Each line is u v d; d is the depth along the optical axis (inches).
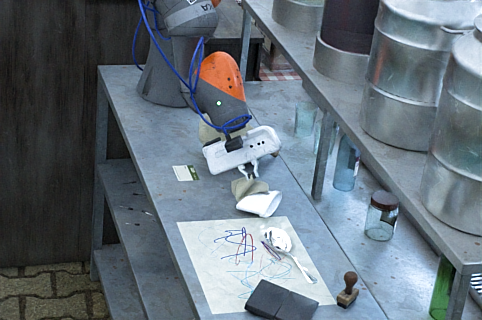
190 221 100.79
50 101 137.51
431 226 86.42
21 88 135.43
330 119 108.76
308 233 101.04
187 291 91.10
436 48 93.15
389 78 96.38
